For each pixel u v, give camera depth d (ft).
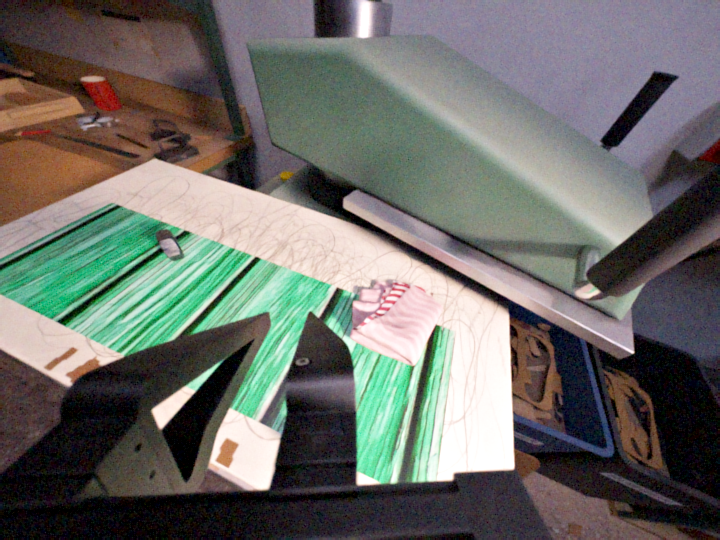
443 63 1.345
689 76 1.668
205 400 0.322
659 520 2.784
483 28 1.858
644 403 3.138
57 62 3.468
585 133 2.060
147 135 2.865
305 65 1.247
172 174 1.859
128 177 1.777
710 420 2.564
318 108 1.352
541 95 1.997
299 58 1.244
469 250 1.292
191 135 2.981
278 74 1.379
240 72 2.755
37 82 3.347
